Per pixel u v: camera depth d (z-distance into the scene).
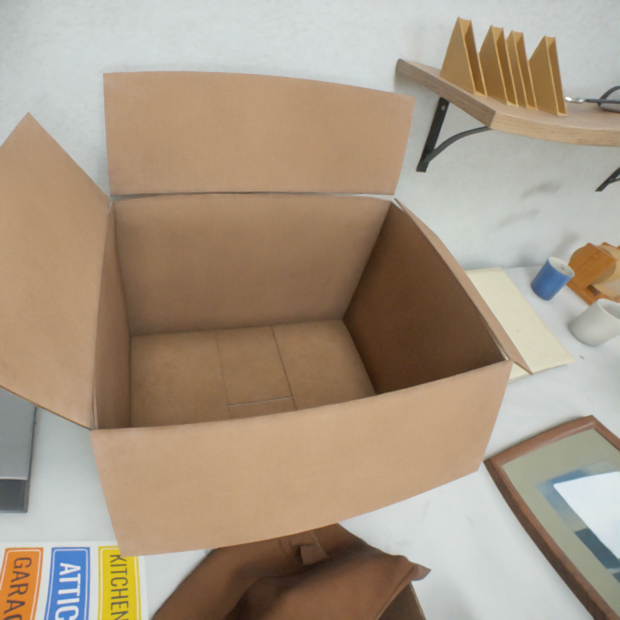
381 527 0.417
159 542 0.269
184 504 0.262
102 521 0.408
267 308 0.640
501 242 0.823
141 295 0.569
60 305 0.276
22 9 0.365
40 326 0.246
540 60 0.396
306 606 0.272
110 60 0.437
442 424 0.296
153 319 0.612
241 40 0.445
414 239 0.473
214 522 0.273
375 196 0.662
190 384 0.573
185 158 0.436
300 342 0.649
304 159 0.461
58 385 0.234
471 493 0.446
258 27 0.435
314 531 0.406
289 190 0.483
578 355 0.658
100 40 0.415
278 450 0.264
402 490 0.310
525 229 0.806
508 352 0.318
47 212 0.315
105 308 0.362
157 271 0.542
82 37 0.407
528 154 0.635
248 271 0.571
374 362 0.582
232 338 0.648
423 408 0.285
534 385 0.594
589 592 0.359
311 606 0.273
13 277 0.242
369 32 0.449
